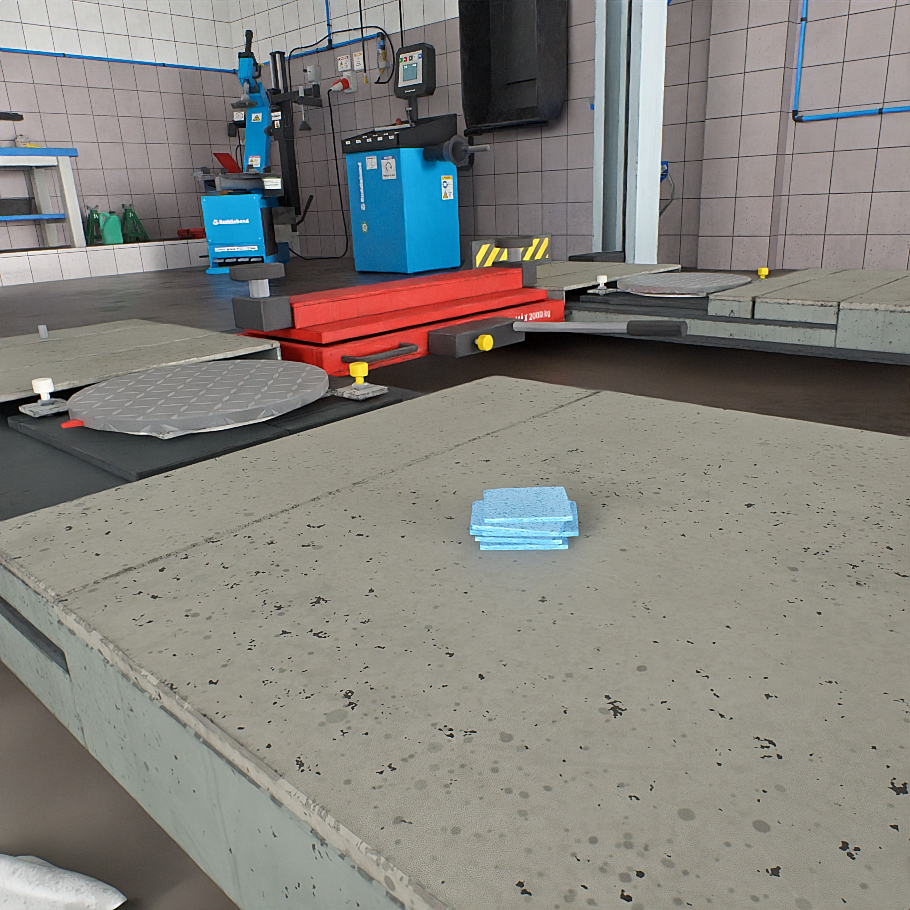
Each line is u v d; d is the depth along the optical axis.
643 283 2.125
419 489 0.689
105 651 0.470
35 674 0.607
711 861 0.296
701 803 0.324
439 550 0.568
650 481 0.683
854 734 0.360
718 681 0.403
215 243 5.365
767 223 3.991
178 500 0.689
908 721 0.367
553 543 0.562
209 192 6.598
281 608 0.496
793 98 3.848
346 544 0.584
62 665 0.546
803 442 0.768
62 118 5.871
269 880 0.388
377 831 0.317
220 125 6.816
